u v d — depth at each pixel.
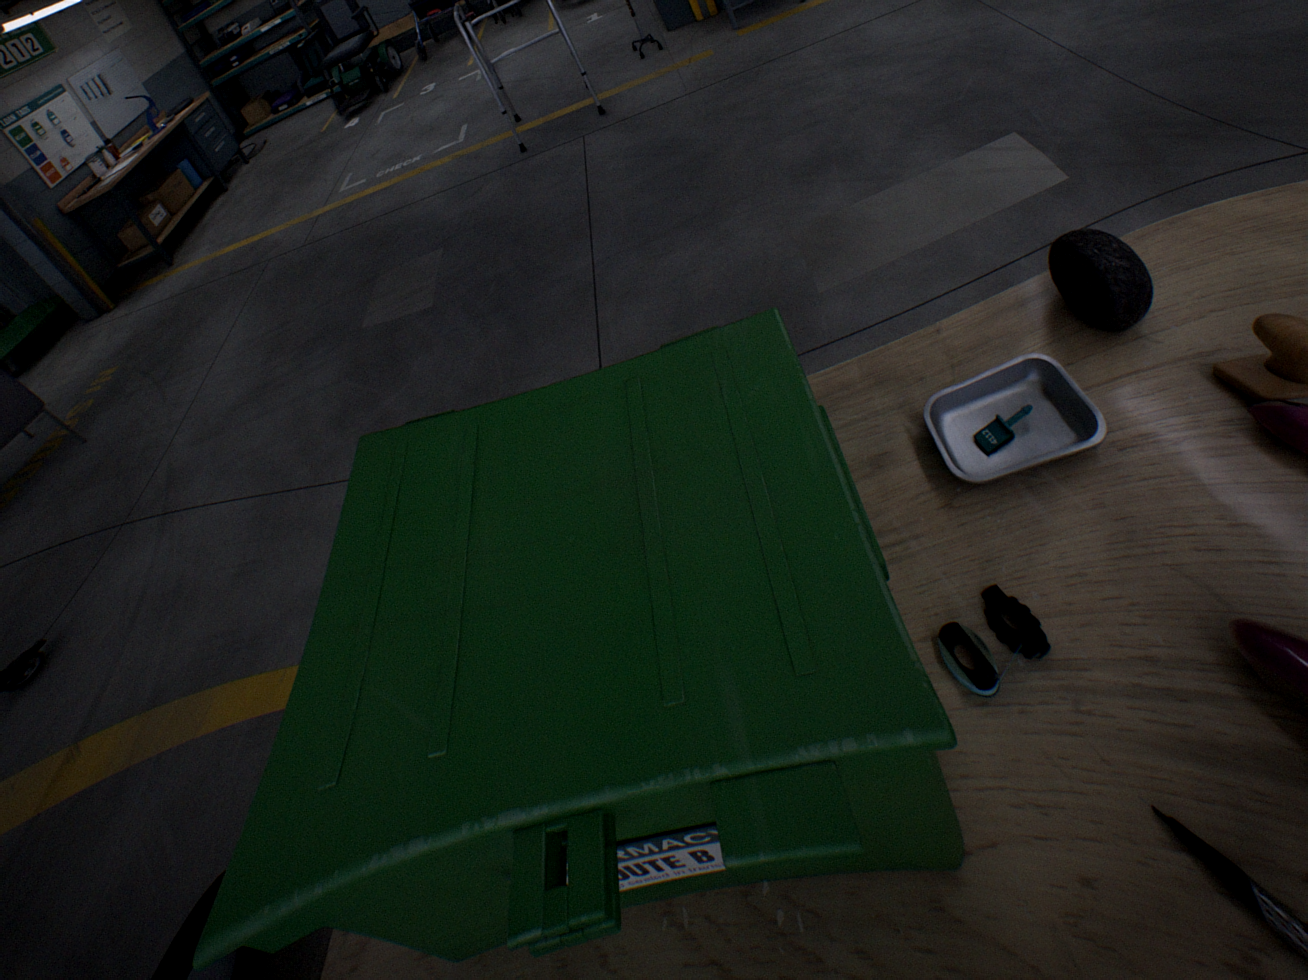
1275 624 0.360
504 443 0.470
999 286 1.536
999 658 0.373
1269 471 0.405
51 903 1.279
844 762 0.241
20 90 4.118
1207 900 0.315
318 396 2.375
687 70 3.539
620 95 3.623
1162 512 0.401
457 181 3.550
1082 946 0.314
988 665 0.366
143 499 2.181
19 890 1.329
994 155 1.953
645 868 0.320
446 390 2.143
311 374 2.523
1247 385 0.431
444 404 2.085
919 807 0.285
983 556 0.418
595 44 4.506
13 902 1.321
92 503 2.285
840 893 0.337
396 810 0.277
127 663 1.598
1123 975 0.309
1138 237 0.577
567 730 0.274
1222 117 1.617
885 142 2.290
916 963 0.321
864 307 1.715
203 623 1.597
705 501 0.362
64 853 1.329
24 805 1.449
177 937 0.987
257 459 2.160
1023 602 0.389
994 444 0.477
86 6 5.015
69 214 4.193
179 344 3.233
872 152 2.277
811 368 1.625
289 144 5.732
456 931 0.349
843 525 0.310
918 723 0.231
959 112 2.227
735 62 3.379
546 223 2.818
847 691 0.245
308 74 6.760
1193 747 0.337
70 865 1.306
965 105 2.243
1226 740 0.338
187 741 1.358
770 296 1.920
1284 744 0.335
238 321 3.189
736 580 0.309
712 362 0.460
